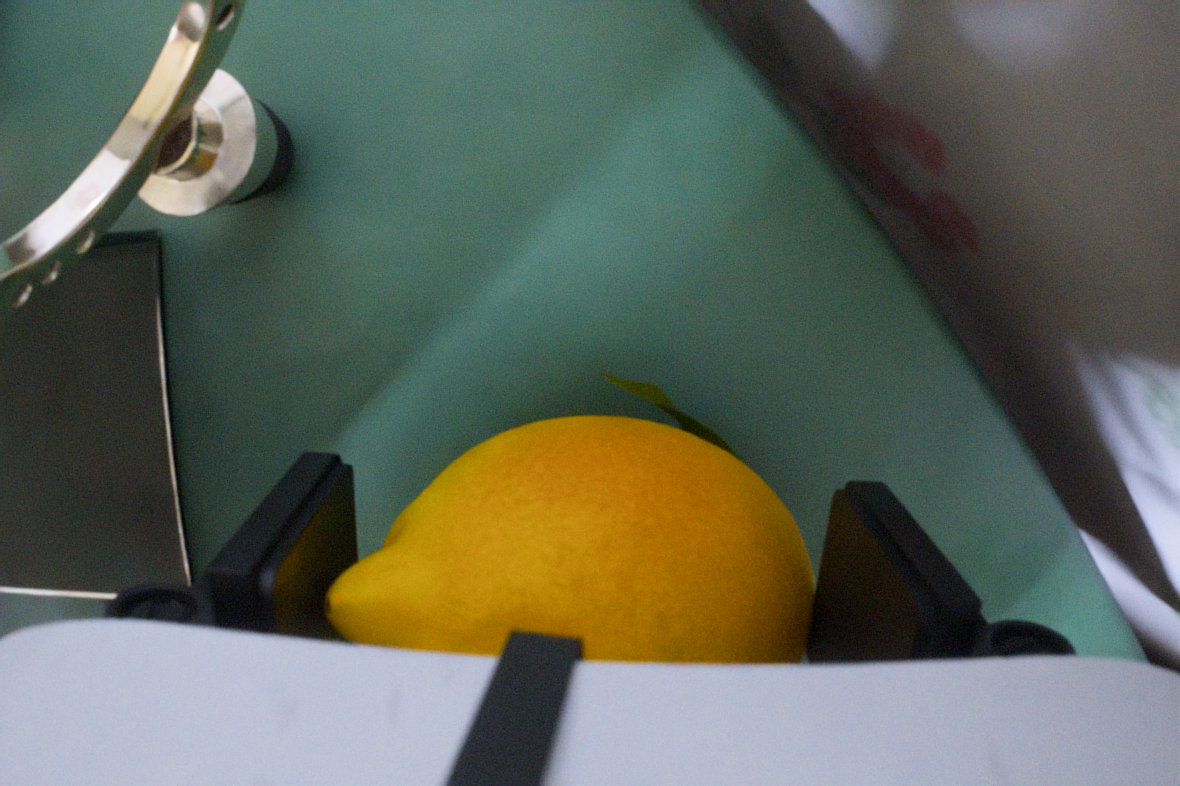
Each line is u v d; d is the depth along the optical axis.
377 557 0.104
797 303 0.160
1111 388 0.160
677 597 0.101
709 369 0.160
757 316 0.160
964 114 0.138
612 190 0.152
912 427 0.168
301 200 0.146
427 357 0.154
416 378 0.155
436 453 0.158
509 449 0.114
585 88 0.148
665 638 0.099
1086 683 0.050
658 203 0.154
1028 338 0.184
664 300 0.157
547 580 0.098
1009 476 0.173
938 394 0.167
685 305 0.158
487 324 0.154
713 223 0.155
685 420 0.146
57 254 0.083
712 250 0.156
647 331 0.158
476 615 0.097
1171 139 0.091
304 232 0.147
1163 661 0.244
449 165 0.148
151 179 0.106
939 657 0.087
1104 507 0.210
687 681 0.052
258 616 0.085
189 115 0.097
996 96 0.124
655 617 0.099
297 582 0.094
